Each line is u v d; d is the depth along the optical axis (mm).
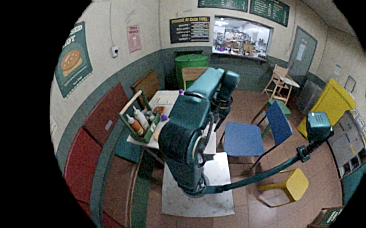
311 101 1607
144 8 650
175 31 1412
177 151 113
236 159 1167
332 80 643
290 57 1670
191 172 146
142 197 548
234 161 1147
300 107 1993
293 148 1239
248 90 2462
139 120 466
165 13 1095
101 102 517
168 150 117
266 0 813
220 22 7000
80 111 270
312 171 848
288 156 1144
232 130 970
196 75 1291
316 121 150
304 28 1008
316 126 141
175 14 1153
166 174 429
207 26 1382
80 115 270
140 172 658
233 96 2218
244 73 2127
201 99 149
